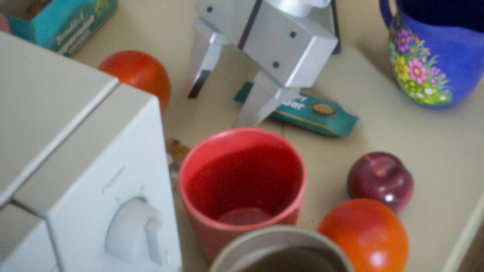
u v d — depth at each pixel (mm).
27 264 558
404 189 859
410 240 864
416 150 943
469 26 993
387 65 1034
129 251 624
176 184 914
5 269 540
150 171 656
